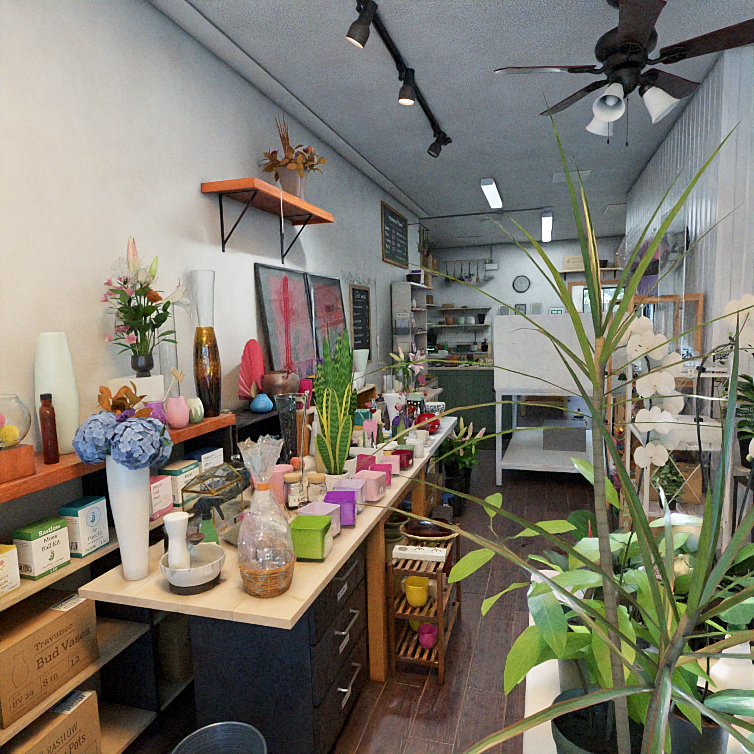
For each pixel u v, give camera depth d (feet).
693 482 9.688
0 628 5.234
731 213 10.039
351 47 9.319
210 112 9.232
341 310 14.924
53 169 6.288
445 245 34.350
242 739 4.839
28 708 5.113
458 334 35.785
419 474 9.931
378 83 10.755
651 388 4.395
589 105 12.192
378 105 11.847
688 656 1.471
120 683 6.824
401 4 8.097
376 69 10.157
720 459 1.369
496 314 34.951
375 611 7.491
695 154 11.706
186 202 8.627
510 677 2.589
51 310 6.273
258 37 8.908
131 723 6.526
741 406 8.983
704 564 1.187
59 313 6.377
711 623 2.622
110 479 5.325
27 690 5.100
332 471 7.795
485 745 1.269
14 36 5.816
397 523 11.049
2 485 4.748
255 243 10.697
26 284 5.968
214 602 5.023
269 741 6.037
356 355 14.247
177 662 7.210
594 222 27.484
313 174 13.361
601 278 32.771
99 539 5.912
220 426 7.894
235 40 8.981
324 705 5.967
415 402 14.214
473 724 6.750
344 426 7.634
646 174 17.254
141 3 7.640
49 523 5.388
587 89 8.486
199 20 8.277
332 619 6.180
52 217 6.279
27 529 5.241
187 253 8.659
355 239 16.363
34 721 5.452
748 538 10.609
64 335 5.819
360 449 9.910
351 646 6.802
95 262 6.884
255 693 6.015
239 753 4.853
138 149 7.601
